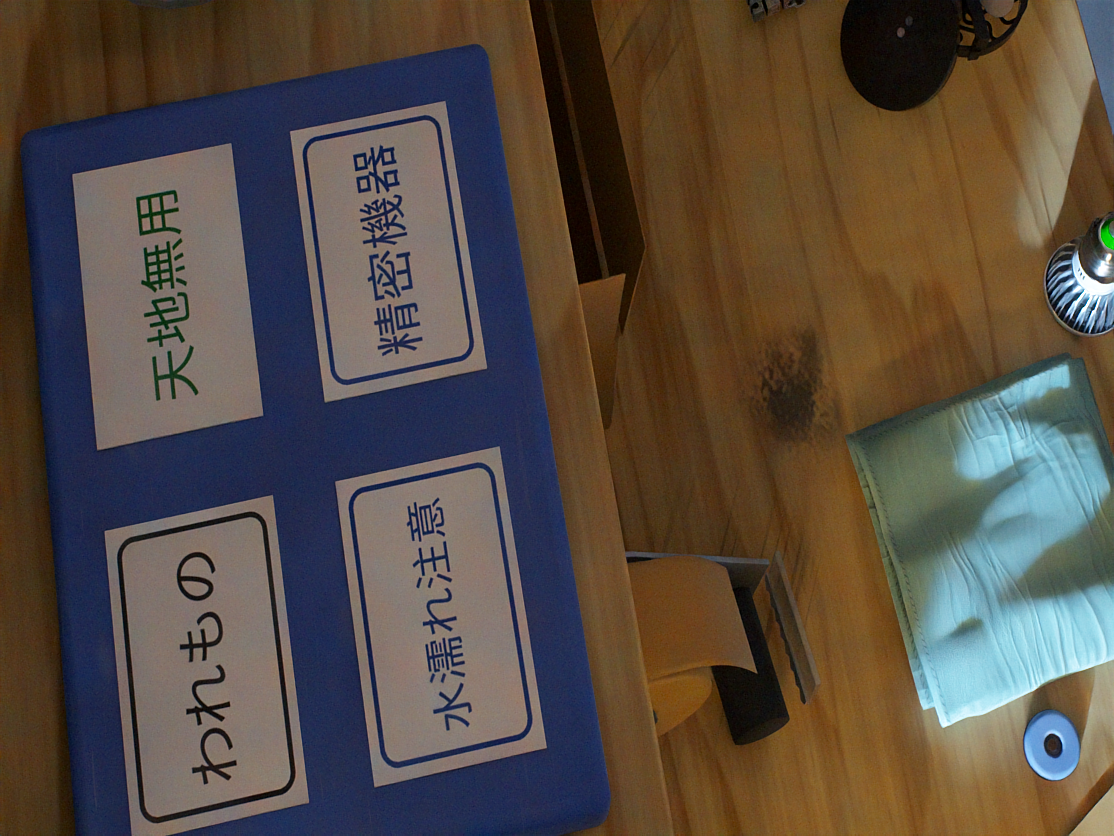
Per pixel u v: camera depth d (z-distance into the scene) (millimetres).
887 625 1006
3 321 513
